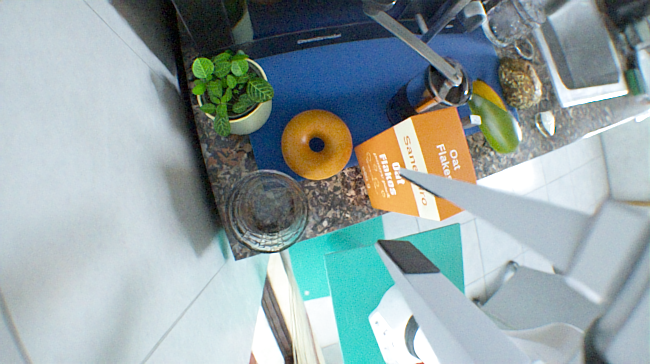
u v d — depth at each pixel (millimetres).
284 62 349
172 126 273
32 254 66
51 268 74
